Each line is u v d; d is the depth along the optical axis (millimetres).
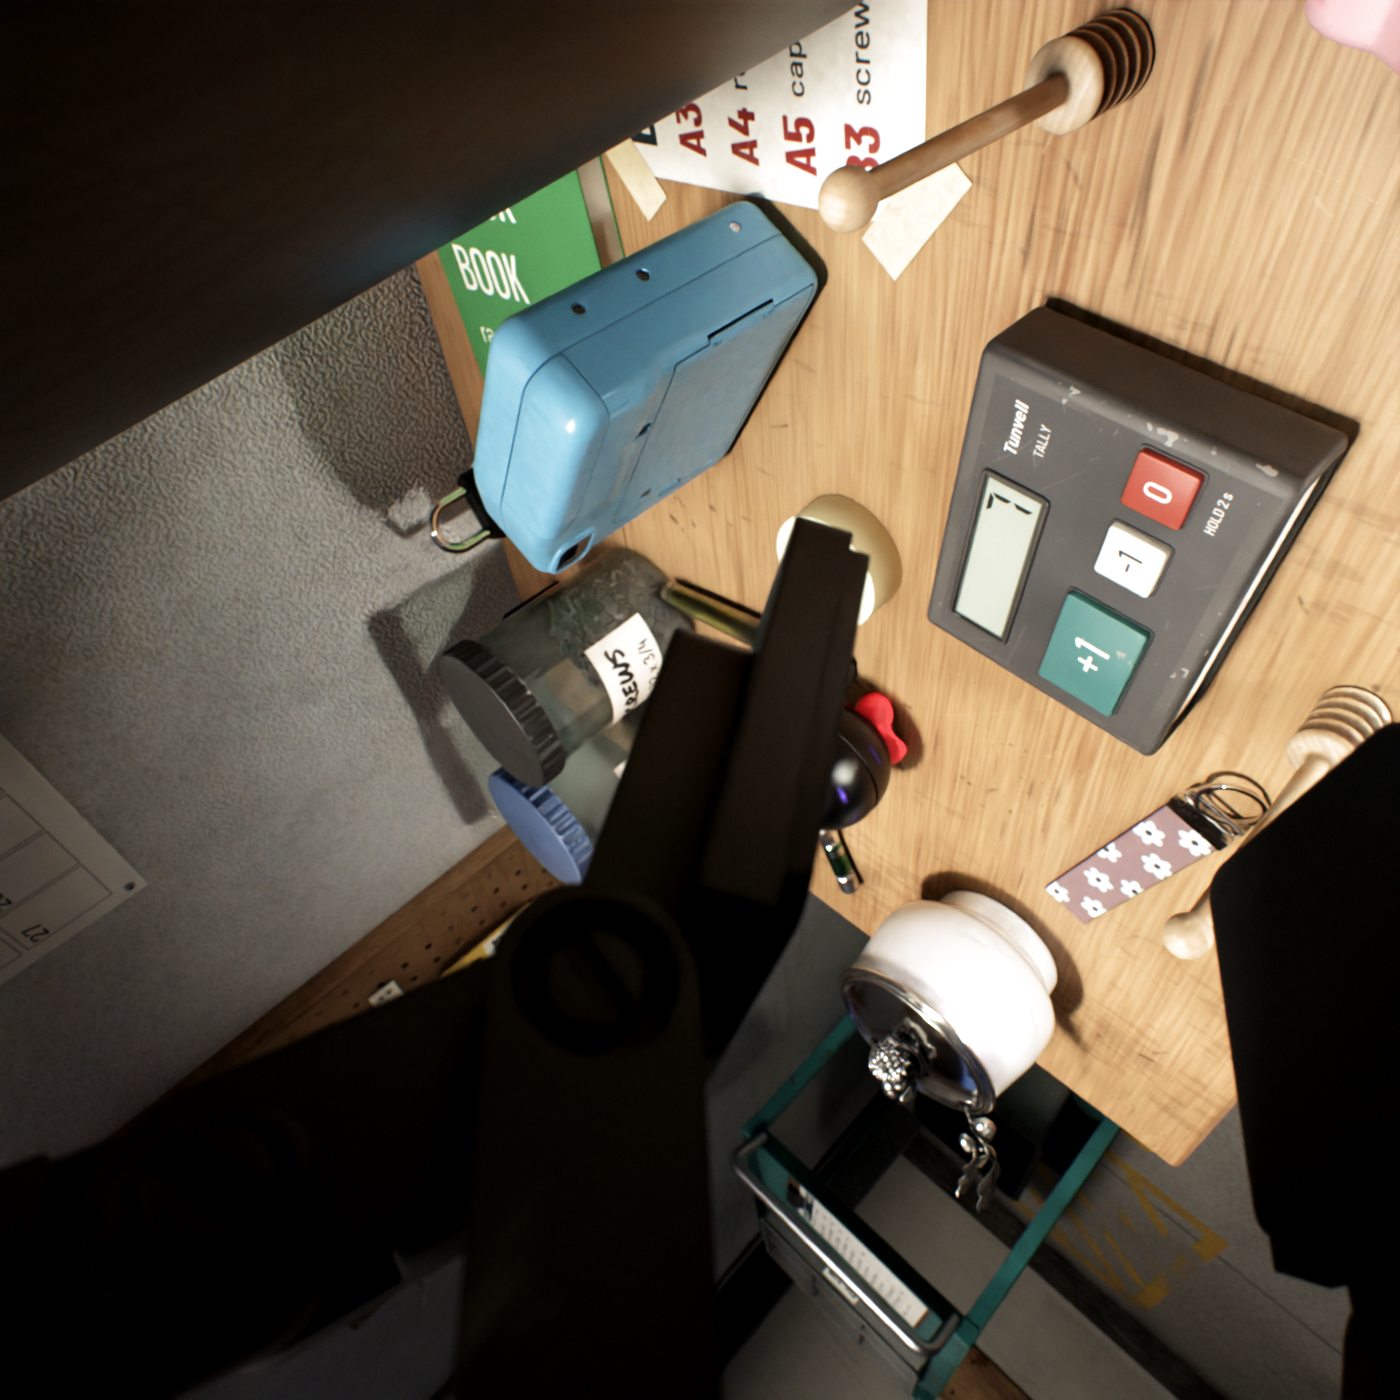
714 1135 1829
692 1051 54
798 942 1631
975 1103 490
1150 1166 2484
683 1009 55
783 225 353
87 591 530
